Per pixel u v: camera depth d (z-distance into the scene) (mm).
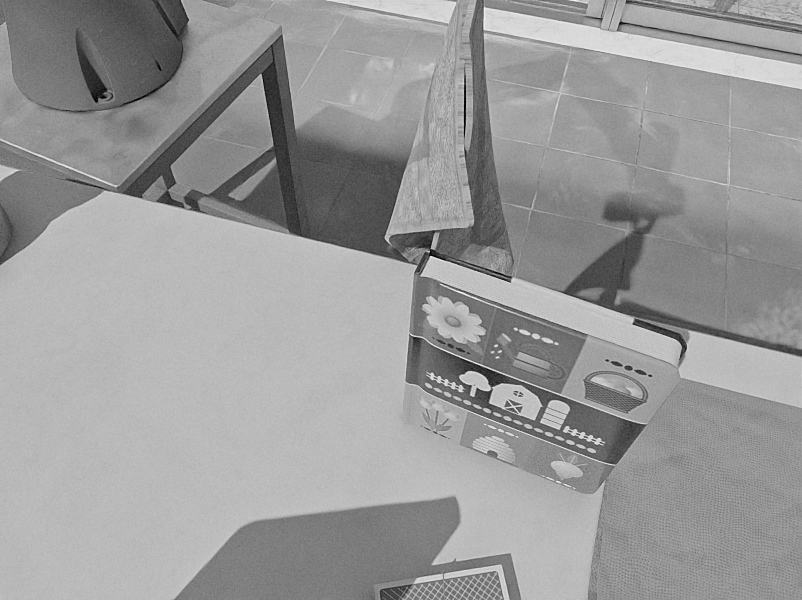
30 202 722
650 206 1756
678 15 2137
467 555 524
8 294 653
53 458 561
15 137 928
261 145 1853
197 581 509
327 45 2117
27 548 519
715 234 1706
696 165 1847
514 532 535
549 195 1770
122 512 537
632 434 454
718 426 587
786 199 1781
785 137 1920
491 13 2236
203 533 529
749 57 2130
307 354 623
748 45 2156
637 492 552
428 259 430
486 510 544
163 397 595
